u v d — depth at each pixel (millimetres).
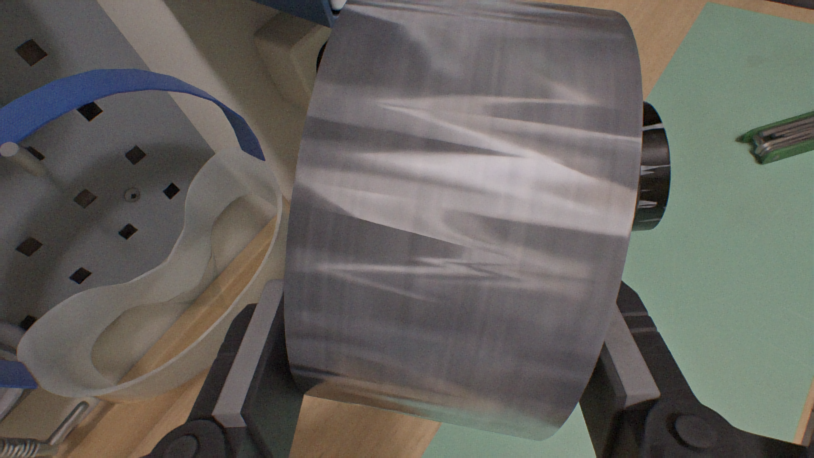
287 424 93
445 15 86
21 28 211
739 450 61
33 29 214
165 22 279
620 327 82
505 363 79
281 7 199
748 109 486
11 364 213
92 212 276
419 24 83
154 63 285
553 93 75
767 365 357
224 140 354
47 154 242
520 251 72
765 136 449
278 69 345
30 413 323
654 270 411
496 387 83
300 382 95
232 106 346
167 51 288
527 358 78
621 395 71
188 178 320
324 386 95
